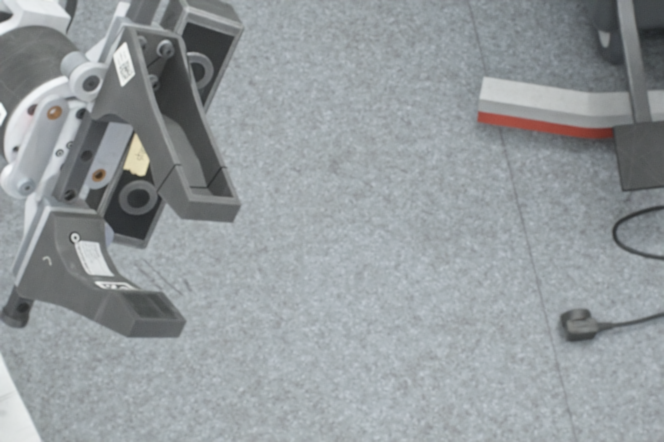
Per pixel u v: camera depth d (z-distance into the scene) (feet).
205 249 6.153
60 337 5.923
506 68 6.686
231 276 6.078
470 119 6.525
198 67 2.252
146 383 5.805
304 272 6.087
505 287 6.040
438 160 6.401
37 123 2.075
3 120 2.108
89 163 2.128
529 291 6.029
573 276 6.068
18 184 2.113
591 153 6.417
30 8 2.201
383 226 6.211
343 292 6.032
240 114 6.549
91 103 2.045
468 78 6.655
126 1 6.928
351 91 6.618
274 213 6.252
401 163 6.394
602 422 5.698
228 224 6.222
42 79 2.100
